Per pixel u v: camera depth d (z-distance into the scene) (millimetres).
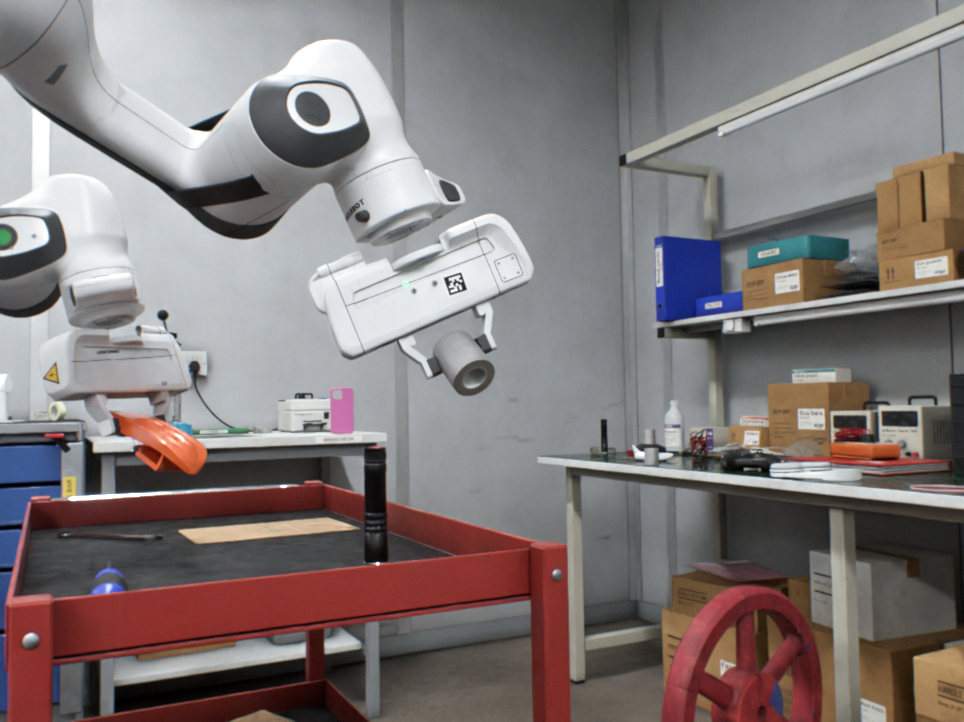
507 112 3692
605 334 3870
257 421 3136
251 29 3199
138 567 911
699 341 3516
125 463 2385
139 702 2846
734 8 3350
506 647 3418
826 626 2328
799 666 1912
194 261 3062
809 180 3012
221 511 1330
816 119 2987
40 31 600
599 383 3842
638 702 2771
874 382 2769
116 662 2567
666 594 3692
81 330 942
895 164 2706
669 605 3674
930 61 2601
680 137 2896
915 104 2645
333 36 3346
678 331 3239
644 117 3853
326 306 771
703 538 3486
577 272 3817
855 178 2840
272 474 3152
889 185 2417
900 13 2694
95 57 689
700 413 3508
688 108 3587
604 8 3960
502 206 3657
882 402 2519
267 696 1348
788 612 1842
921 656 1657
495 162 3652
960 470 2155
